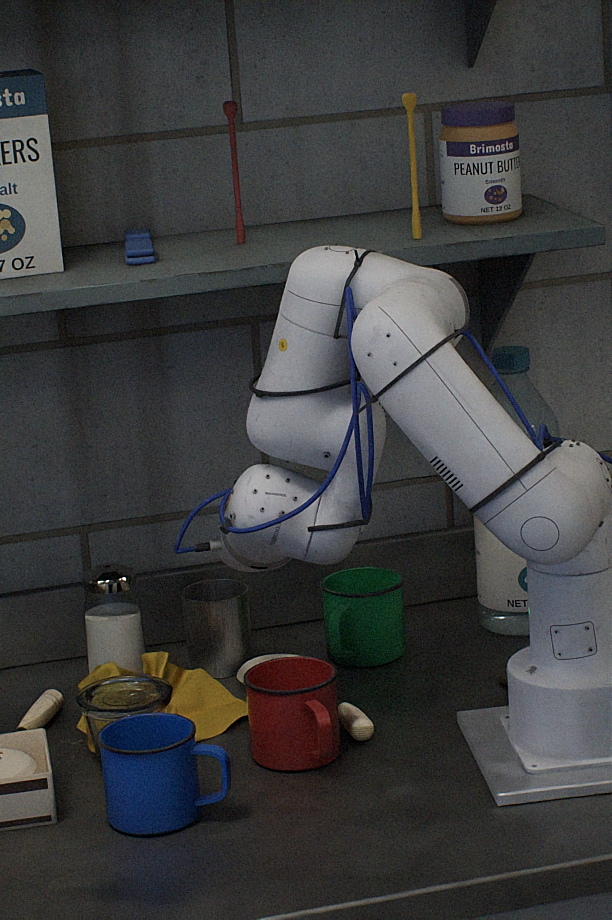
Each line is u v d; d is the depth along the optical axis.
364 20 2.255
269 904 1.769
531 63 2.311
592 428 2.435
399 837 1.869
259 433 1.975
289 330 1.939
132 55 2.206
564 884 1.806
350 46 2.258
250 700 2.014
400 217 2.261
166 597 2.340
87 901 1.796
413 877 1.796
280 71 2.247
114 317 2.269
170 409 2.309
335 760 2.031
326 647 2.275
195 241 2.211
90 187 2.229
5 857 1.885
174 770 1.892
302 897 1.777
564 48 2.316
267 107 2.253
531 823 1.877
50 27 2.179
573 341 2.403
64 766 2.062
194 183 2.254
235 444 2.337
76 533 2.318
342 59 2.260
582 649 1.943
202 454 2.330
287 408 1.955
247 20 2.225
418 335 1.810
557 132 2.338
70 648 2.328
